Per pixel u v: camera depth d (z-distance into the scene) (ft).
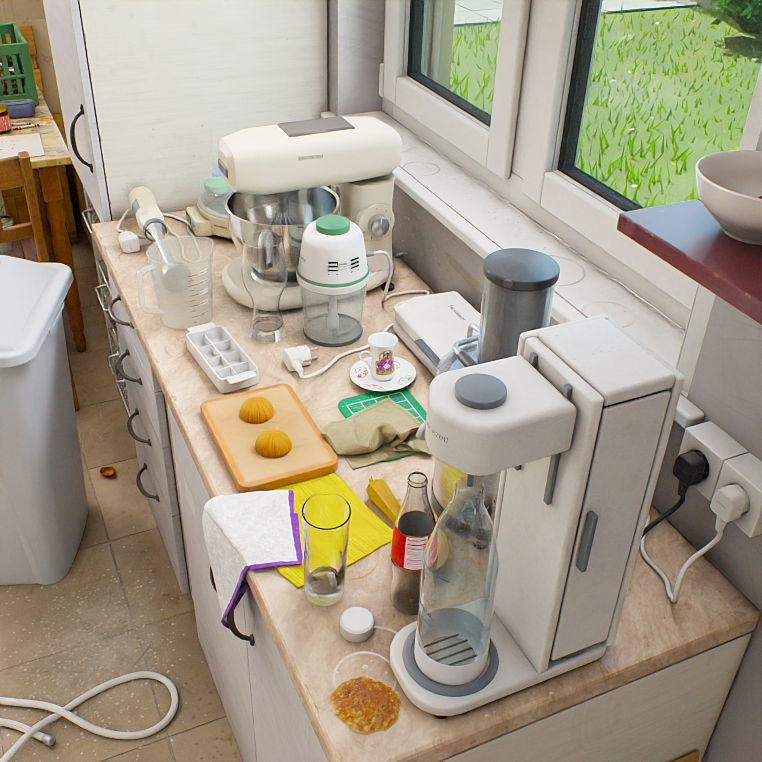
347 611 3.739
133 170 6.801
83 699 6.787
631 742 4.032
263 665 4.557
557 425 2.806
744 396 3.724
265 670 4.535
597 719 3.764
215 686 6.963
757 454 3.728
